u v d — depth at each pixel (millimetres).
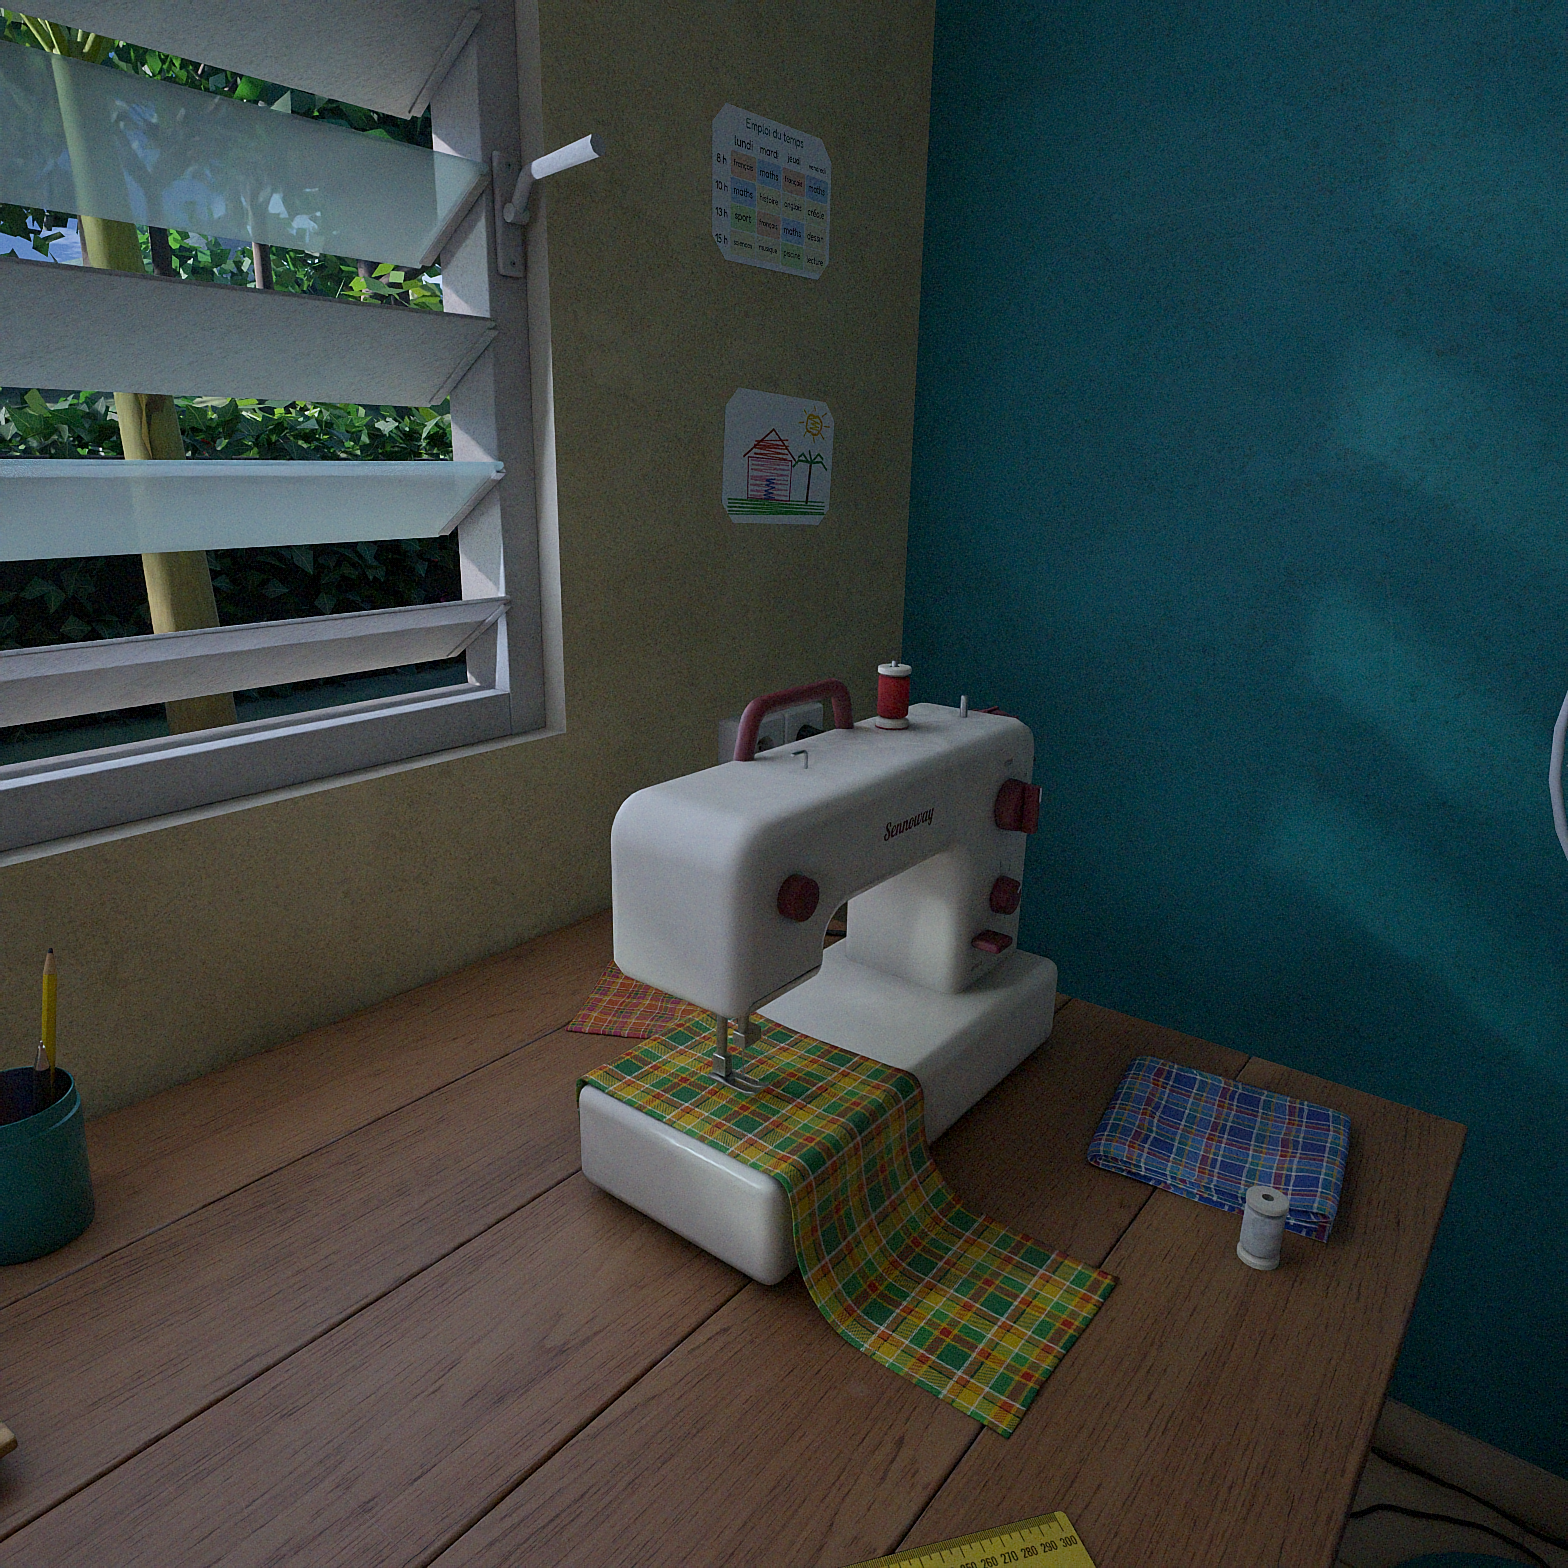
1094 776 1476
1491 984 1235
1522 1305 1289
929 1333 627
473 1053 909
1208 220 1243
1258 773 1343
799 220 1258
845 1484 536
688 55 1084
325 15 862
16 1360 599
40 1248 671
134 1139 789
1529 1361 1298
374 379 985
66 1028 804
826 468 1389
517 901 1125
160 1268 667
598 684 1155
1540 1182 1249
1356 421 1197
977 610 1530
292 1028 950
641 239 1083
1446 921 1250
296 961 941
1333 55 1138
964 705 855
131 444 3804
